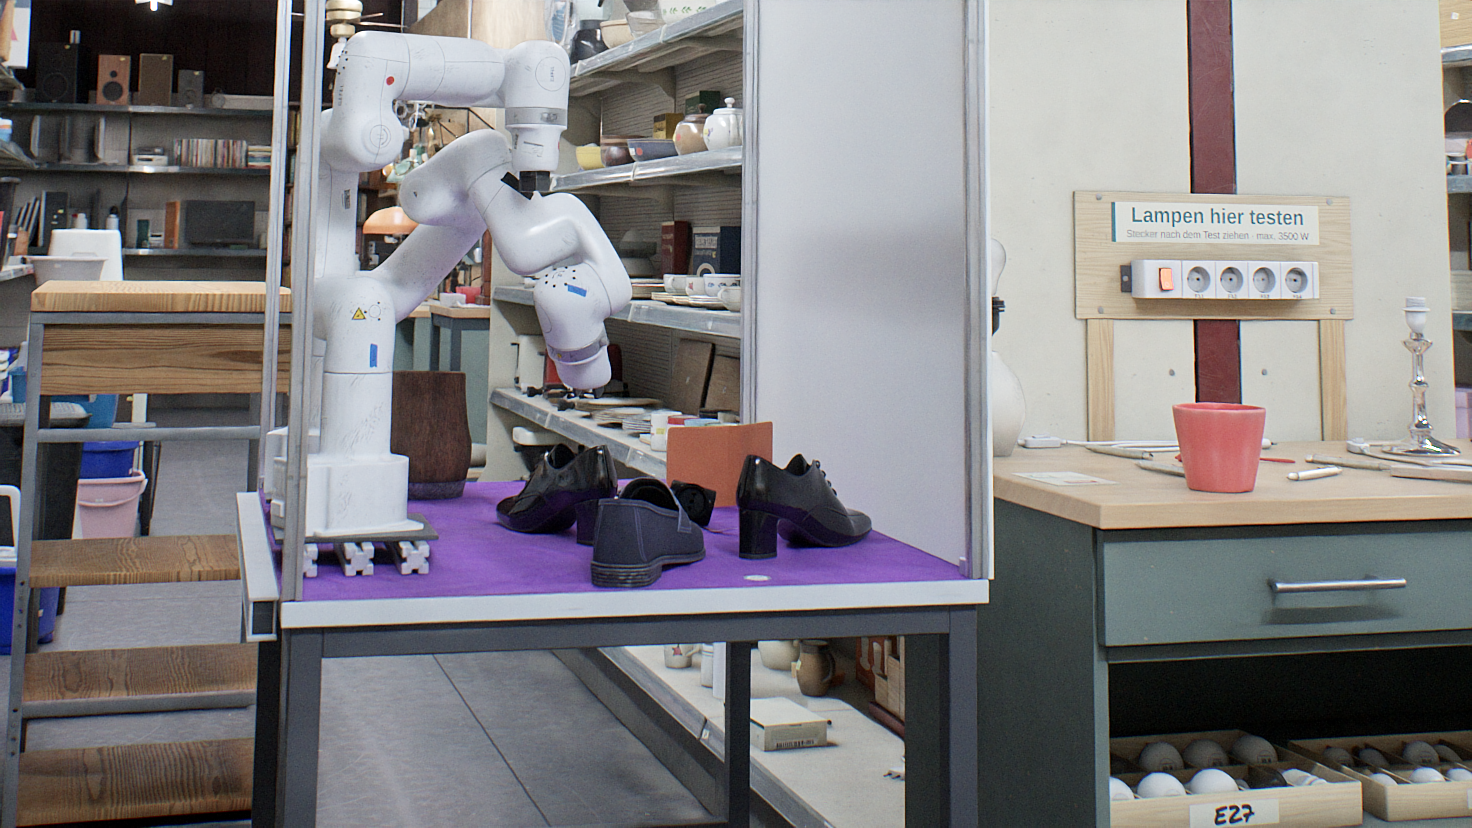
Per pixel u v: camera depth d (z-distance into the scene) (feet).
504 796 12.233
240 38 43.860
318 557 7.085
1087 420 9.215
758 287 9.795
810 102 9.081
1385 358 9.716
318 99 6.423
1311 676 9.164
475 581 6.618
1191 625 7.004
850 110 8.505
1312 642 7.204
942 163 7.407
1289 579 7.137
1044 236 9.277
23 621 11.091
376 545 7.386
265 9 44.098
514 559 7.096
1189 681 8.986
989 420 6.874
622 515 6.563
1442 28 16.821
